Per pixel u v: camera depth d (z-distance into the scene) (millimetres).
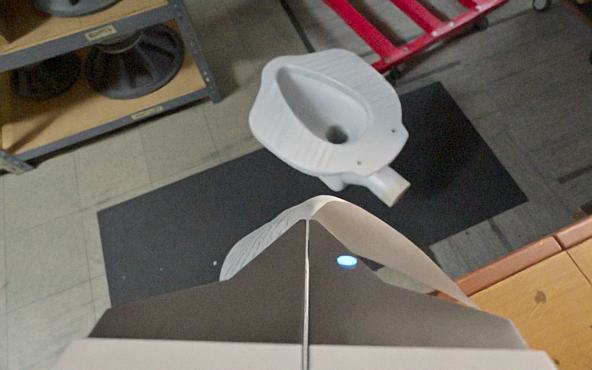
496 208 1266
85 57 1520
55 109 1403
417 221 1259
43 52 1032
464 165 1345
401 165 1357
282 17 1746
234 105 1522
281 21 1734
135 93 1400
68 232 1304
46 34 1015
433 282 279
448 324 58
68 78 1445
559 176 1310
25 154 1344
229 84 1574
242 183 1355
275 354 50
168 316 59
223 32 1719
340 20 1718
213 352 50
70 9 1031
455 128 1418
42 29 1025
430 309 62
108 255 1257
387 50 1447
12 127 1373
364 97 1076
